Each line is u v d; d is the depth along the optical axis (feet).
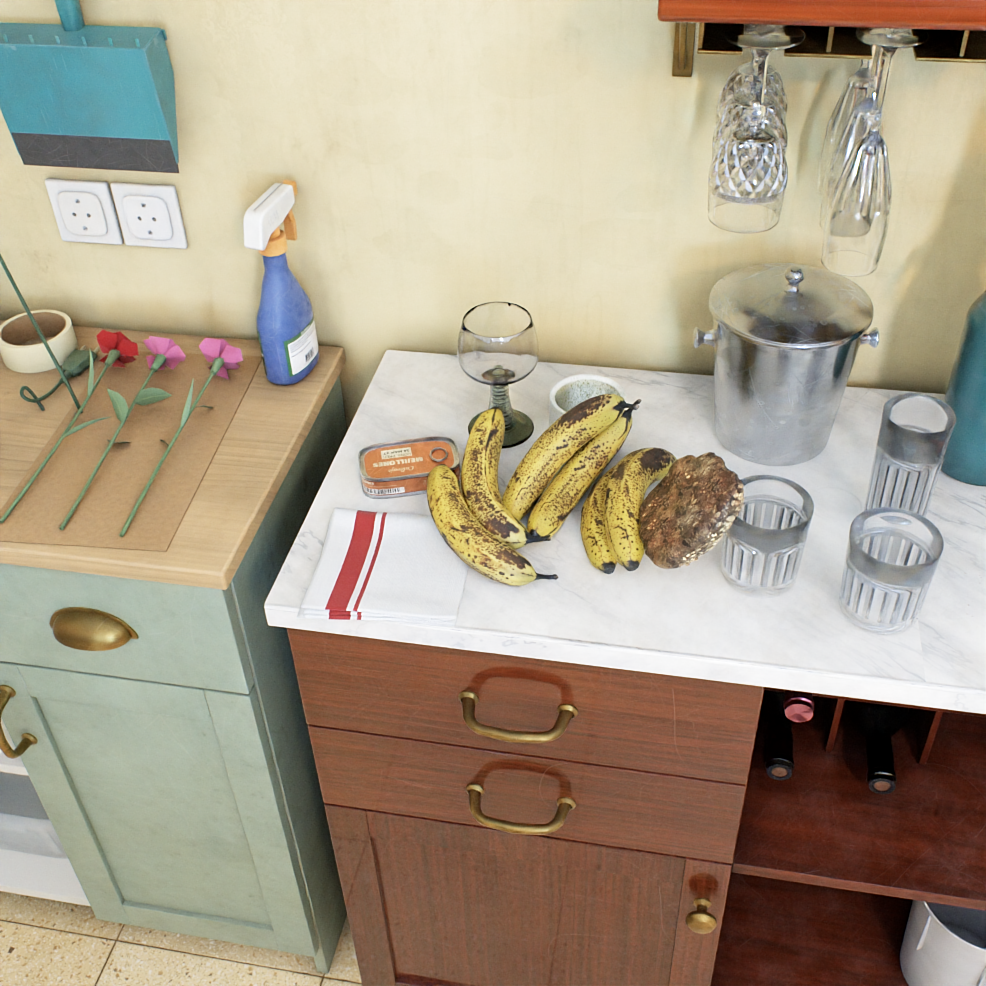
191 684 4.219
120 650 4.171
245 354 4.739
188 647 4.083
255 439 4.284
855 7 2.844
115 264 4.779
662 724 3.677
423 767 4.073
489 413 3.946
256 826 4.756
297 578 3.699
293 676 4.650
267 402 4.467
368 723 3.972
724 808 3.890
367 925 4.869
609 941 4.626
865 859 4.201
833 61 3.721
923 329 4.261
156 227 4.574
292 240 4.408
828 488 3.959
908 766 4.509
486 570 3.569
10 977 5.654
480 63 3.948
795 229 4.109
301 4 3.937
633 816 4.018
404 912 4.793
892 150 3.866
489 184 4.227
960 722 4.666
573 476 3.847
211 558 3.786
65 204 4.588
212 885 5.197
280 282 4.333
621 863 4.216
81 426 4.283
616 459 4.121
